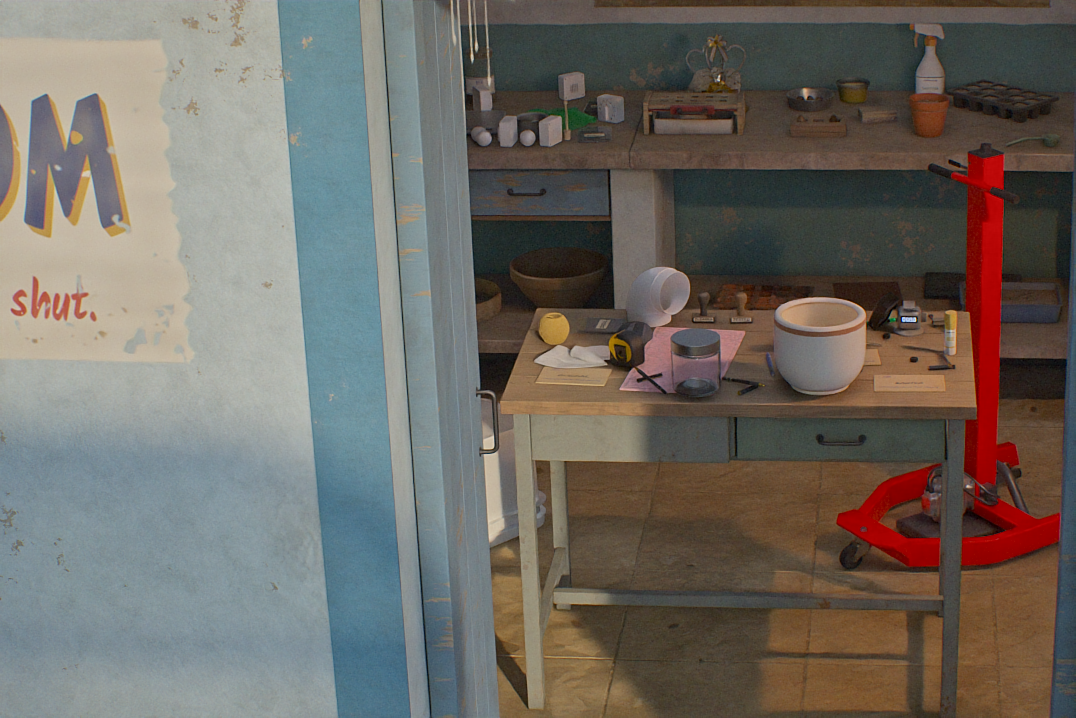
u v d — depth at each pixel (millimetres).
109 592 3580
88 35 3259
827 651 5616
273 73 3244
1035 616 5721
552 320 5406
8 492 3541
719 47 6786
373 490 3452
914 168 6380
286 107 3256
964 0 6813
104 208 3349
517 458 5202
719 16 6934
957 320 5460
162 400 3449
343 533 3485
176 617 3580
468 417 3968
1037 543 6005
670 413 5093
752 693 5450
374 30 3288
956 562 5153
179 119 3286
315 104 3249
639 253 6627
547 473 6625
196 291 3378
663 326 5503
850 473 6536
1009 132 6510
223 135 3286
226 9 3219
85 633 3613
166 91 3274
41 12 3255
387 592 3511
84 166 3330
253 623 3565
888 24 6874
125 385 3448
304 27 3211
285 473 3465
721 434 5128
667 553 6136
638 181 6551
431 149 3528
